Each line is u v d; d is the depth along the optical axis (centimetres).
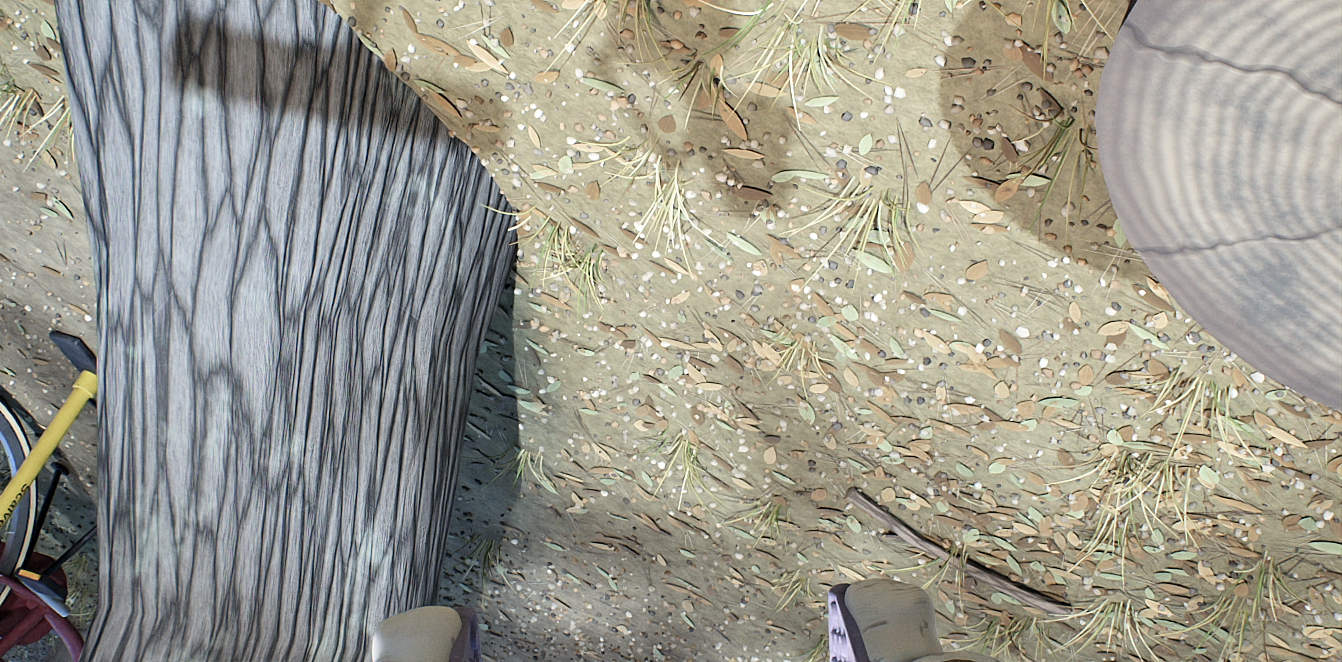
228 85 194.5
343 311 201.0
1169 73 88.7
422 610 23.1
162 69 193.8
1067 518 229.0
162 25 194.5
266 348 196.5
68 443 387.1
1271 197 93.2
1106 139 94.8
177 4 193.3
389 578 201.1
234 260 194.0
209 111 193.3
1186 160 93.5
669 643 335.4
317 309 199.8
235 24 195.5
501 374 264.1
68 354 333.2
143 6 195.9
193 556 191.2
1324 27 82.0
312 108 199.3
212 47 194.2
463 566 347.1
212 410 192.6
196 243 191.2
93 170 197.9
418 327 205.2
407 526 202.6
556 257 227.4
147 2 195.7
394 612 201.1
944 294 197.4
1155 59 88.3
